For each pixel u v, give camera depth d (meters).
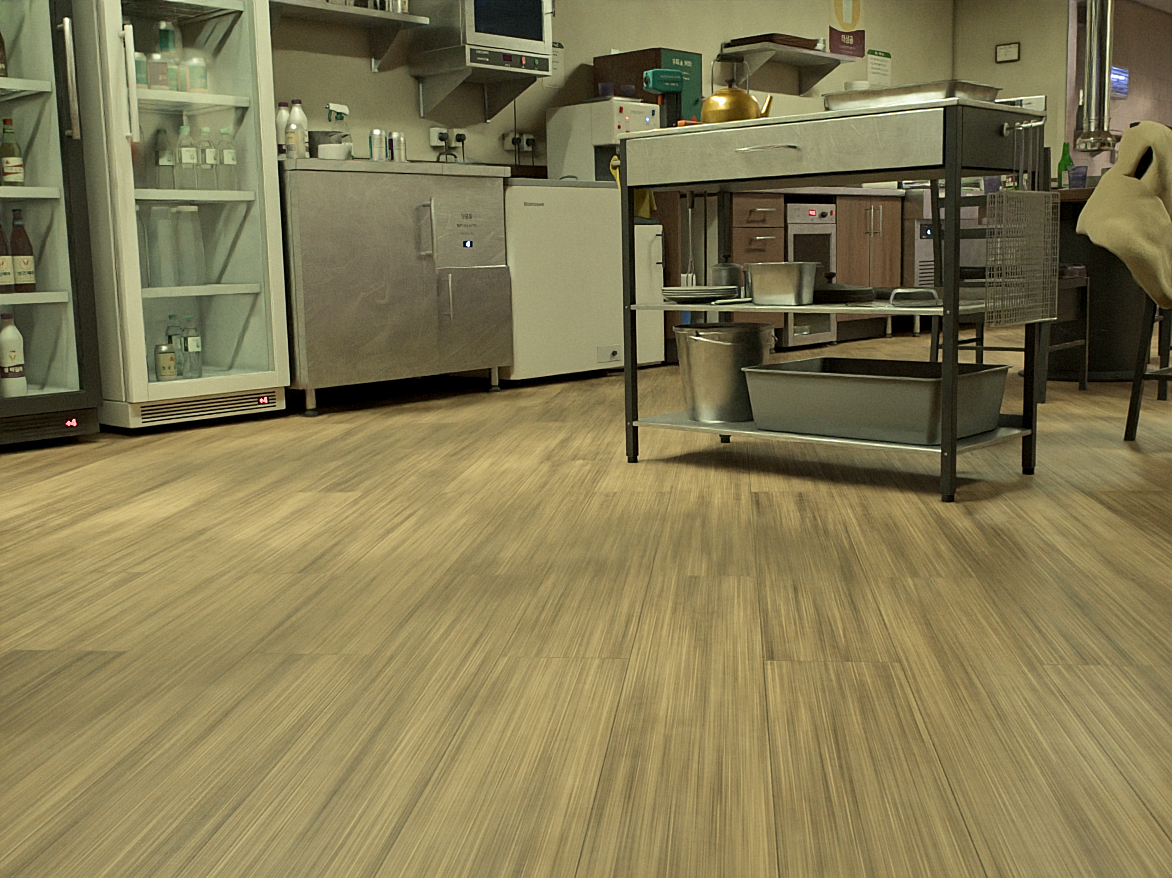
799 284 2.974
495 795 1.309
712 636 1.824
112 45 3.842
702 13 6.808
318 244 4.347
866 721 1.486
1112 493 2.771
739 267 3.410
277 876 1.149
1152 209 3.313
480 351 4.963
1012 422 3.039
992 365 3.017
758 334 3.201
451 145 5.564
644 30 6.476
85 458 3.625
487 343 4.987
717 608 1.965
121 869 1.169
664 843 1.194
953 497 2.721
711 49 6.889
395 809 1.281
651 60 5.906
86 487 3.157
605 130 5.624
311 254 4.329
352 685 1.654
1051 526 2.468
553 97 6.035
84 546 2.502
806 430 2.985
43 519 2.776
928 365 3.128
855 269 7.026
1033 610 1.913
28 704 1.613
